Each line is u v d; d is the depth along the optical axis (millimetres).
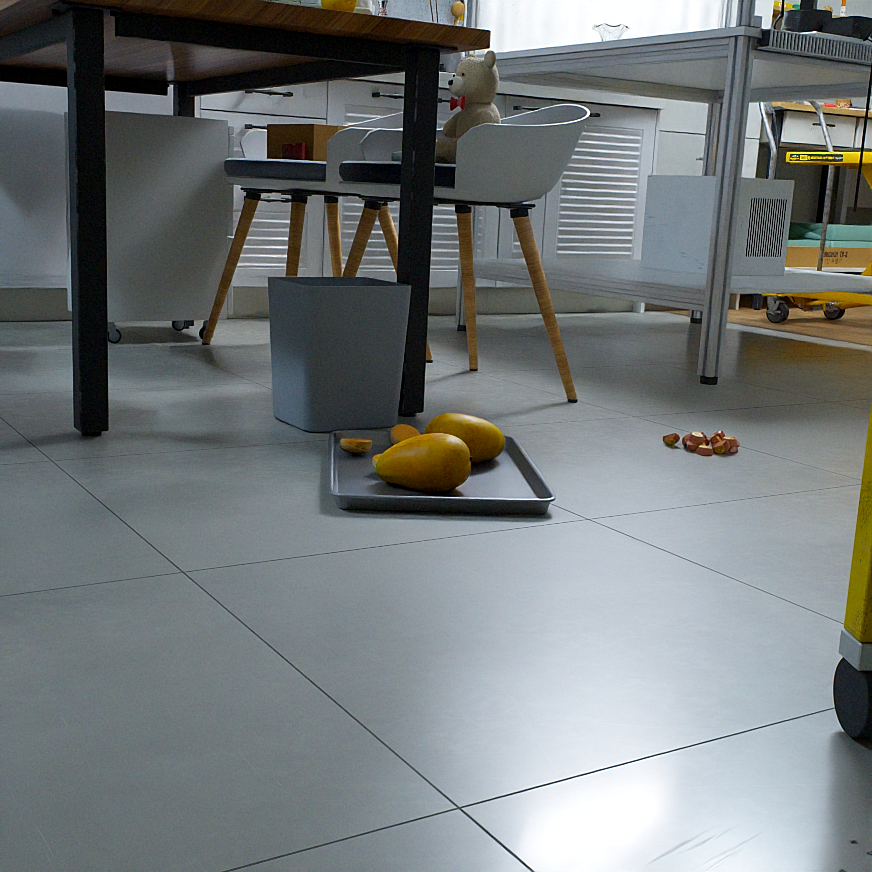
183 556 1451
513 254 4375
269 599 1317
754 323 4548
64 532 1525
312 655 1168
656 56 3050
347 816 876
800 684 1157
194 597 1313
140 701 1049
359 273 4060
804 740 1037
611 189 4551
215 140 3219
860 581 1016
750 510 1796
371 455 2034
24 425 2141
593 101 4395
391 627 1252
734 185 2904
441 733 1015
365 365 2211
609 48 3180
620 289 3238
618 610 1336
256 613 1273
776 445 2286
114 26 2193
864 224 6163
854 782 967
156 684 1086
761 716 1081
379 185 2468
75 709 1028
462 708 1066
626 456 2126
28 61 3030
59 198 3502
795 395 2891
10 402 2343
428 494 1795
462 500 1687
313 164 2881
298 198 2932
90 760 941
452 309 4342
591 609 1335
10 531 1519
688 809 910
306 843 838
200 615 1260
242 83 3039
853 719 1035
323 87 3858
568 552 1542
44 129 3443
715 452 2196
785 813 912
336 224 3311
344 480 1855
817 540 1654
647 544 1595
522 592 1380
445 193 2467
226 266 3198
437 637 1230
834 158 4298
